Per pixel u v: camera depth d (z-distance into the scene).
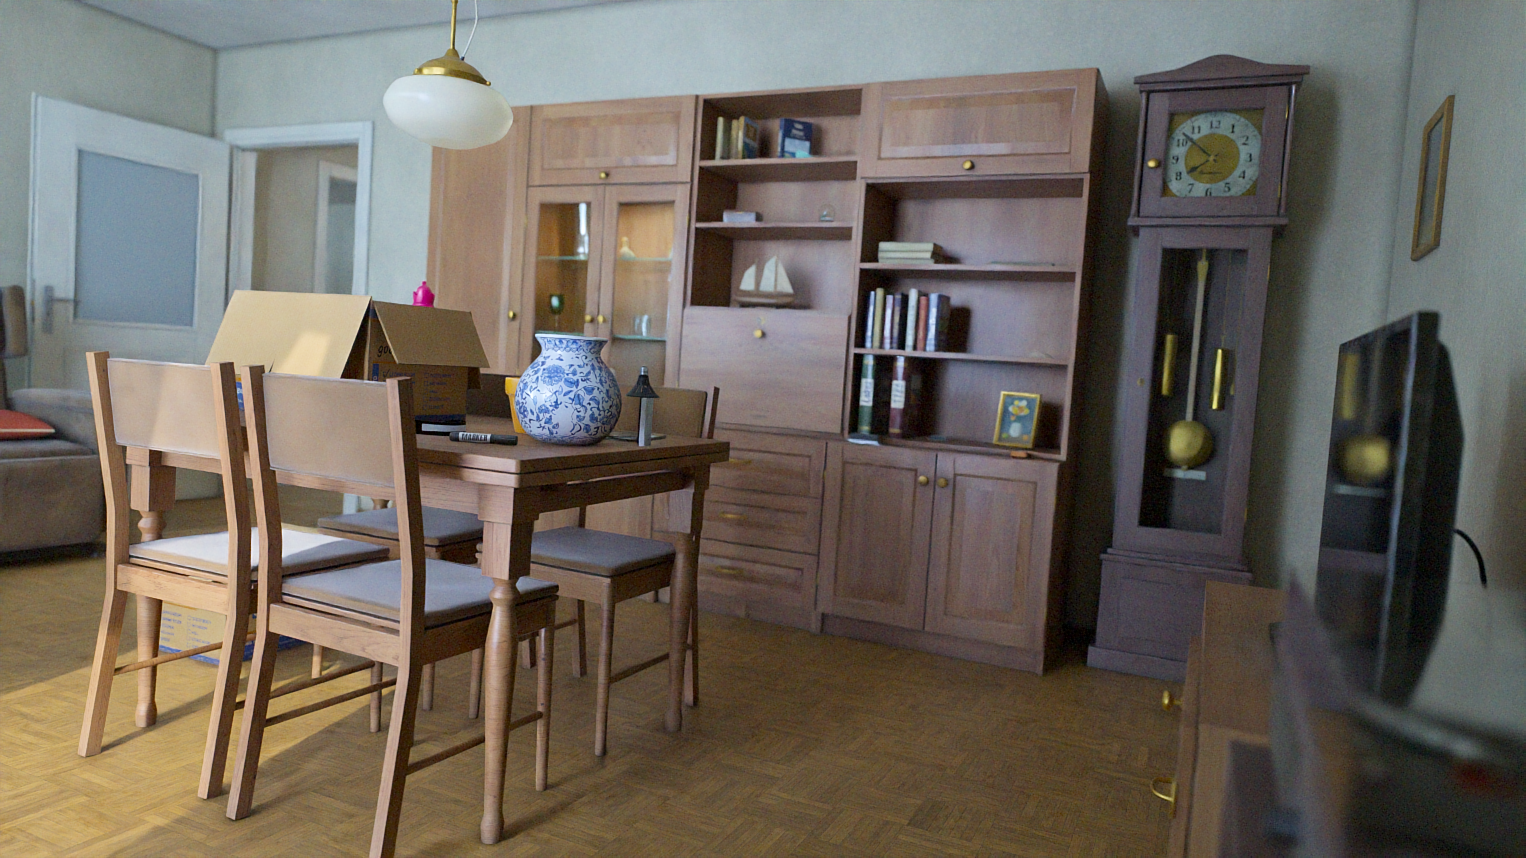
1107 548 3.326
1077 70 3.214
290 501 5.609
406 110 2.214
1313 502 3.301
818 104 3.803
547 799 2.067
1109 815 2.172
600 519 3.884
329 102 5.197
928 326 3.531
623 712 2.607
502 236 4.235
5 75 4.626
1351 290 3.240
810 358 3.635
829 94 3.656
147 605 2.282
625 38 4.409
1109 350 3.566
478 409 2.935
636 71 4.389
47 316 4.698
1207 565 3.194
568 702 2.655
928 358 3.745
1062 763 2.456
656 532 3.774
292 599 1.923
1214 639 1.547
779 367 3.690
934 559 3.312
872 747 2.478
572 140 4.069
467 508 1.878
